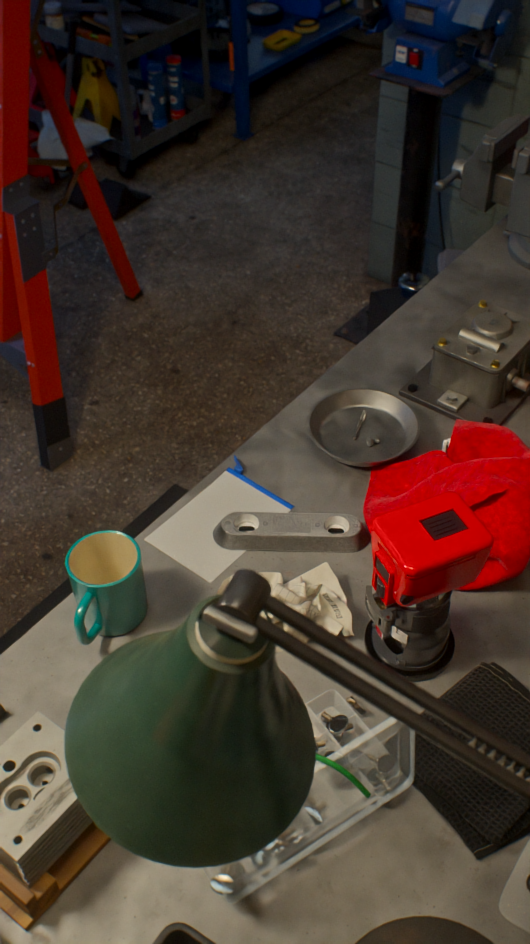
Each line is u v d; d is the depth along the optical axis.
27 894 0.857
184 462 2.591
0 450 2.631
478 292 1.577
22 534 2.416
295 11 4.307
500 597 1.138
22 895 0.856
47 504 2.487
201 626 0.510
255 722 0.534
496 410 1.357
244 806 0.560
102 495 2.508
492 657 1.079
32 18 3.525
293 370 2.862
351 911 0.886
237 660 0.498
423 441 1.328
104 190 3.462
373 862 0.918
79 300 3.124
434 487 1.177
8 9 2.079
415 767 0.964
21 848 0.837
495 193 1.641
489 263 1.636
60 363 2.896
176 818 0.552
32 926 0.880
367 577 1.161
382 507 1.206
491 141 1.557
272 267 3.248
